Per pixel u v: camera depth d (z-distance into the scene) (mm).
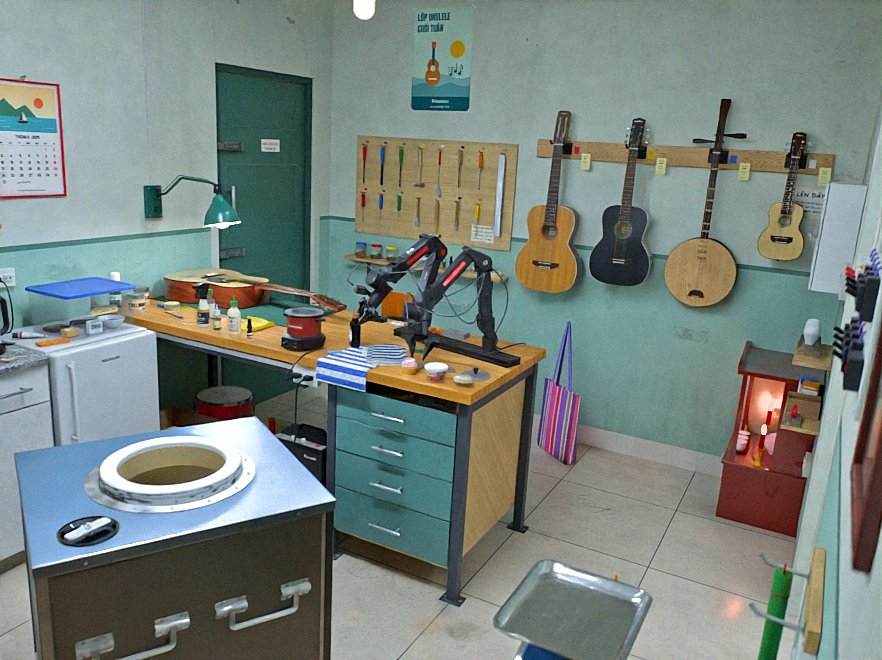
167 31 3568
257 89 4234
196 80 3773
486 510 3047
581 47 3948
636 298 4070
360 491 2914
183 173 3799
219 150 4027
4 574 2819
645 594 1477
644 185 3931
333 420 2909
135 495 1835
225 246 4218
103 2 3247
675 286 3871
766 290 3744
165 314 3400
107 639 1694
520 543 3252
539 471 3987
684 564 3160
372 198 4746
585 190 4089
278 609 1928
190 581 1773
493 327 2924
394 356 2882
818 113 3484
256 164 4325
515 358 2910
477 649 2553
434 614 2729
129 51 3403
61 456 2085
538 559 3134
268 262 4565
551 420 4186
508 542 3254
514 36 4111
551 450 4199
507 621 1395
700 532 3438
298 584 1940
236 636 1879
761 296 3761
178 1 3595
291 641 1975
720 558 3224
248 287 3571
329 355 2899
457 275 2846
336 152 4830
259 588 1881
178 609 1774
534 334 4406
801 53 3470
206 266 4047
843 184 2663
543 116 4121
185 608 1783
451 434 2656
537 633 1368
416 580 2934
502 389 2876
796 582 2811
